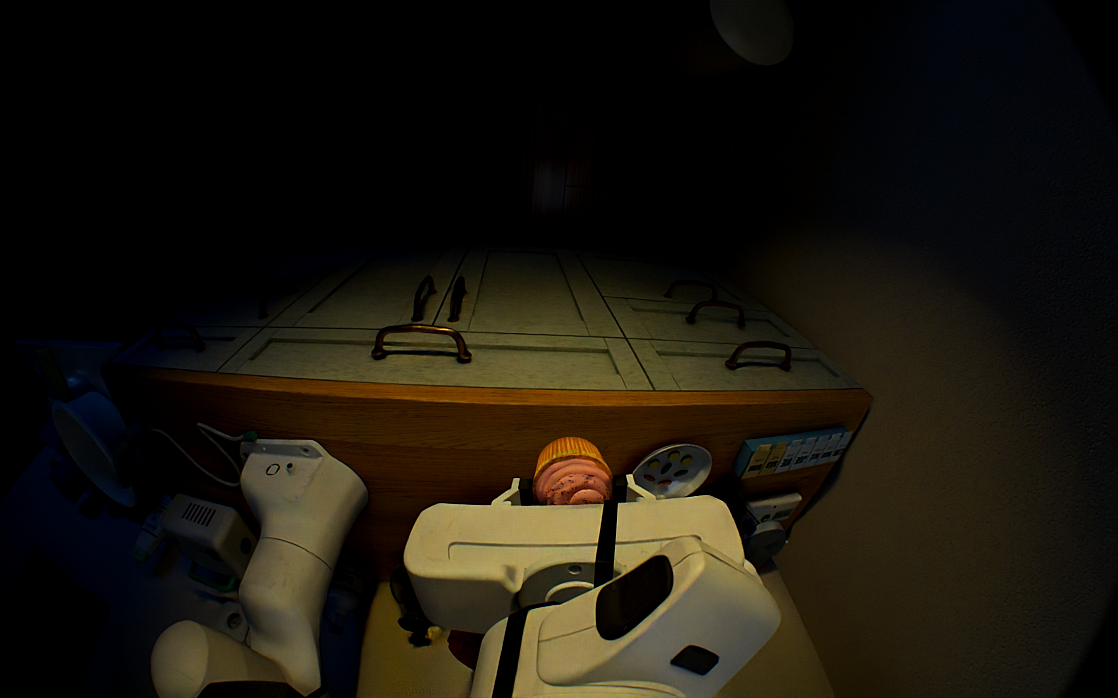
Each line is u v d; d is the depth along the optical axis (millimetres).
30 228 591
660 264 1102
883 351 505
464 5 769
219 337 490
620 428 463
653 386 485
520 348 552
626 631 91
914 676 255
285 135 893
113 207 816
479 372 478
